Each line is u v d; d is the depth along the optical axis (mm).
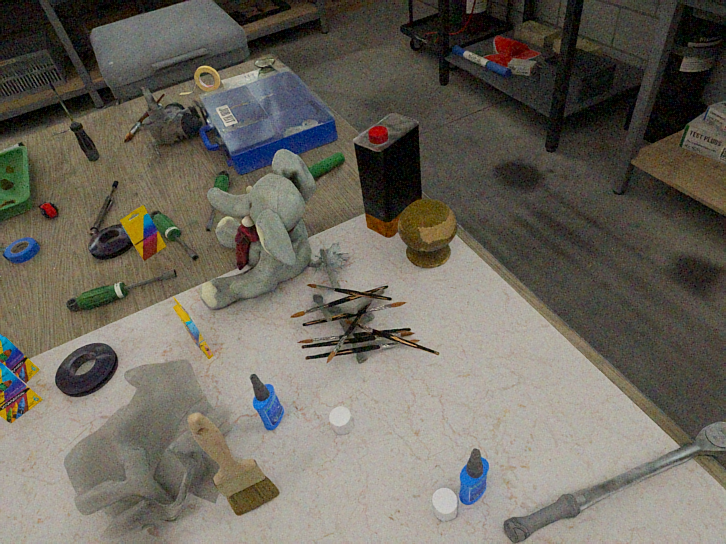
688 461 600
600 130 2476
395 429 678
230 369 783
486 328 772
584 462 615
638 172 2217
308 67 3449
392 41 3566
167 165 1244
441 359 745
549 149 2394
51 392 798
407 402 703
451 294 829
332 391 731
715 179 1857
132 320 885
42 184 1260
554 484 602
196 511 637
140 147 1326
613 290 1787
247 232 820
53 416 766
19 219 1164
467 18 3087
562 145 2431
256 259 854
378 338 766
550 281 1854
